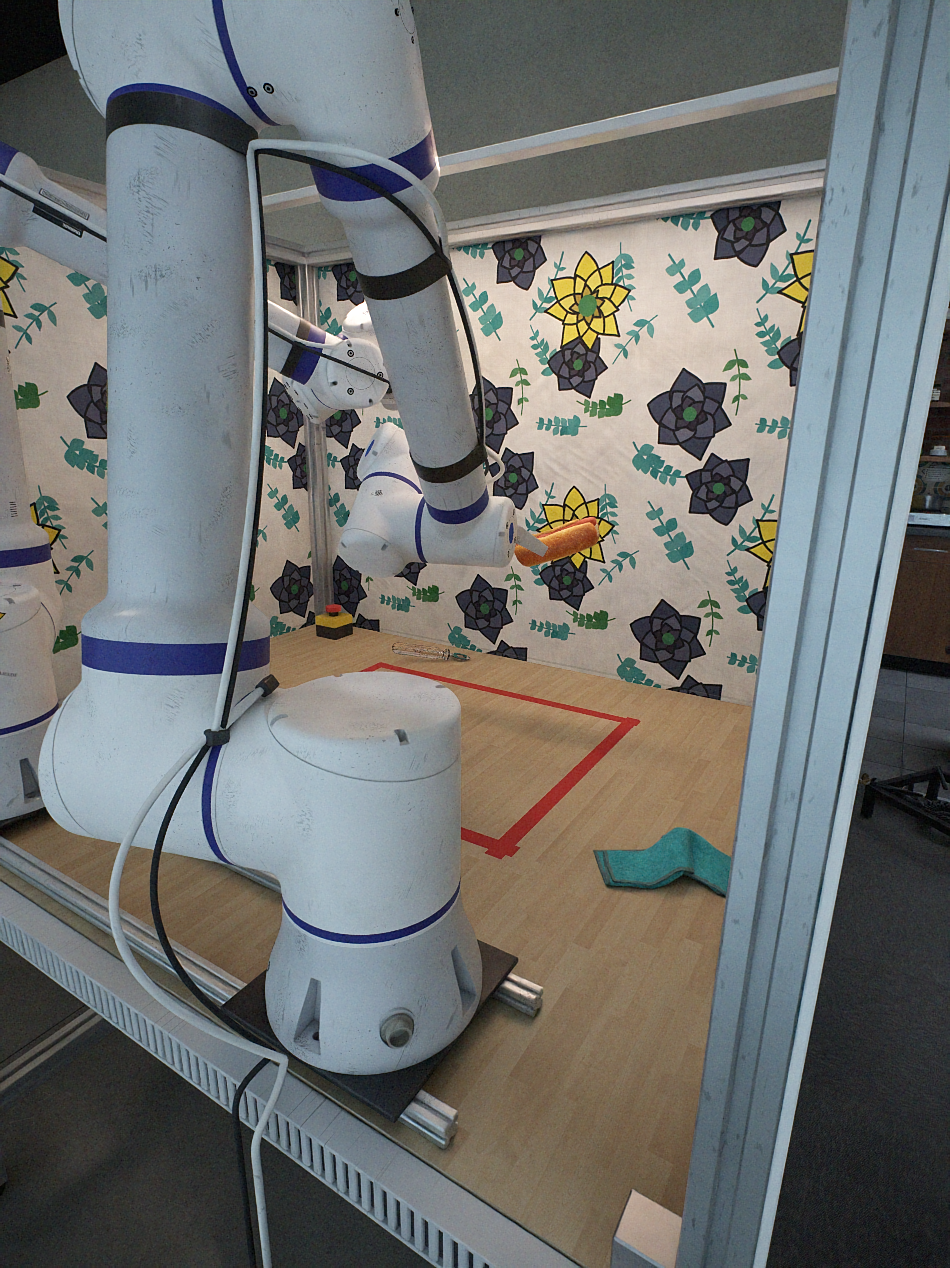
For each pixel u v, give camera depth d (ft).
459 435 2.697
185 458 1.844
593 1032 2.078
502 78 6.932
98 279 3.013
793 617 0.962
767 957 1.136
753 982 1.161
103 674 1.850
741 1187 1.238
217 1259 4.116
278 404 5.564
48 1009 5.858
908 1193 4.513
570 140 3.358
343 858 1.727
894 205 0.820
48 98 10.483
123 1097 5.100
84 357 4.240
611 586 4.854
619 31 6.294
